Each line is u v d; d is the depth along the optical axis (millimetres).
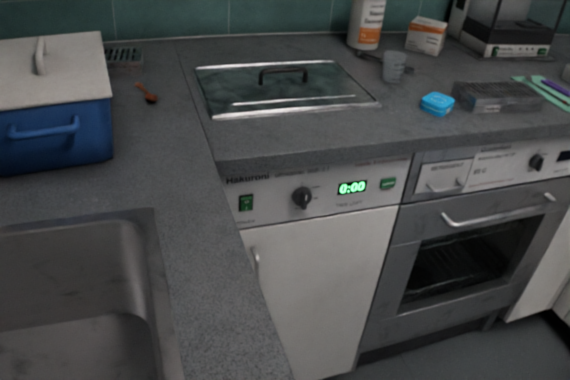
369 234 1018
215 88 966
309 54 1192
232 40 1236
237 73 1034
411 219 1037
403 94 1037
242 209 852
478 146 973
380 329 1275
